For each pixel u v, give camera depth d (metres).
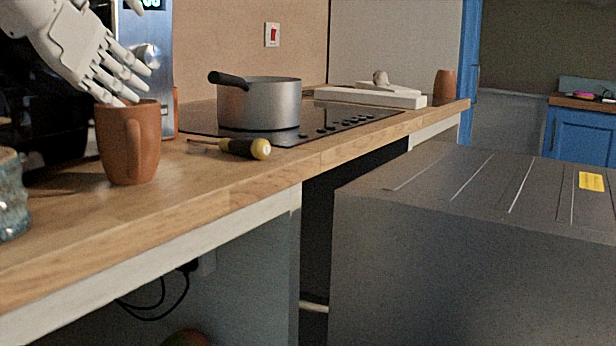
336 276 0.855
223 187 0.597
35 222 0.458
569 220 0.696
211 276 0.957
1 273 0.353
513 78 2.772
